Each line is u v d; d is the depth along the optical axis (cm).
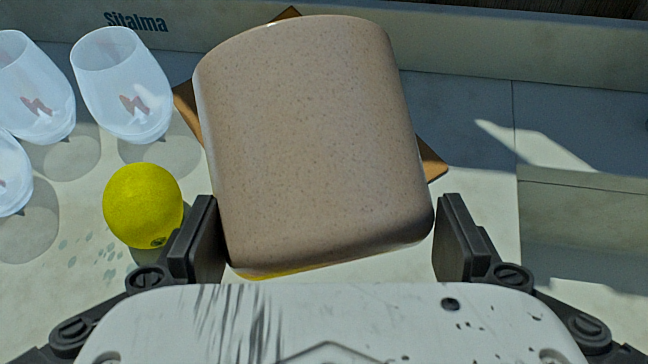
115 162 55.0
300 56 15.1
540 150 52.8
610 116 55.2
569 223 59.4
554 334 9.2
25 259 48.2
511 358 8.6
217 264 16.6
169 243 15.4
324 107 14.8
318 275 45.7
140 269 13.3
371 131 15.2
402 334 9.1
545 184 54.0
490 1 67.9
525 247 63.3
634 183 51.0
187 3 58.5
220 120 15.9
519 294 10.1
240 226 15.4
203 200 16.3
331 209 14.3
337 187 14.4
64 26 65.4
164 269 13.3
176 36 63.3
